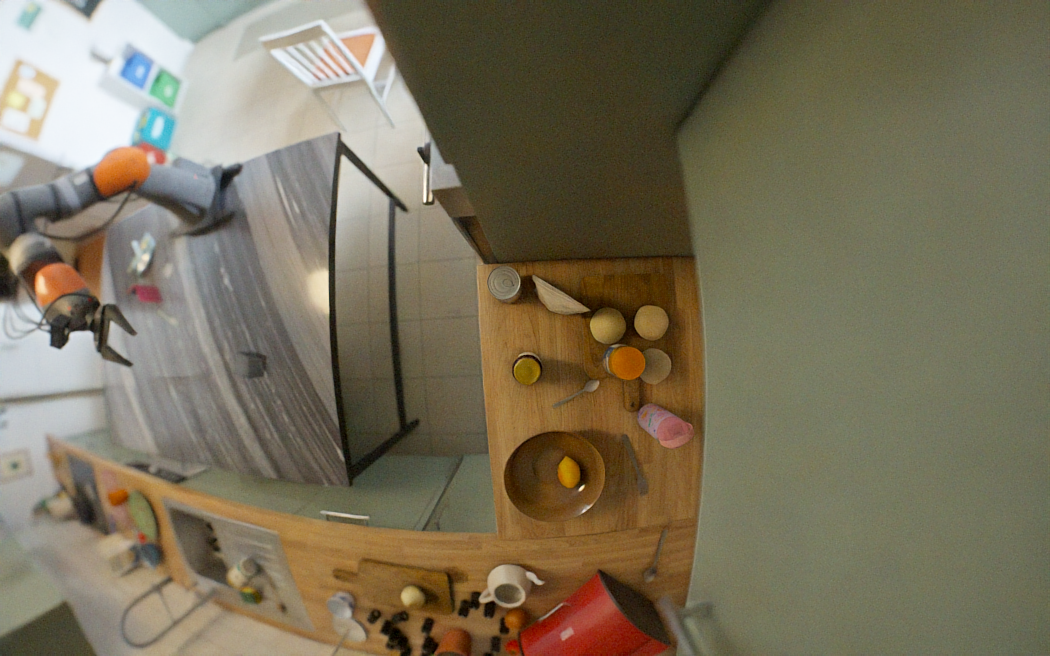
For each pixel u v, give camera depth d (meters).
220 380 0.911
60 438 0.808
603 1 0.123
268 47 0.900
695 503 0.779
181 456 0.903
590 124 0.247
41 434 0.745
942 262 0.059
